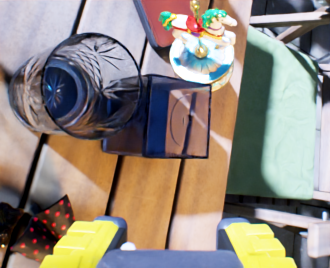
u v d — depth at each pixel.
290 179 0.978
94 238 0.126
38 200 0.330
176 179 0.434
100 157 0.374
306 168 1.031
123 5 0.414
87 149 0.366
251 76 0.925
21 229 0.319
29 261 0.319
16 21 0.337
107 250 0.122
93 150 0.370
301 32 1.087
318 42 2.069
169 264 0.054
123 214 0.383
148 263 0.054
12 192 0.317
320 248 0.656
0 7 0.329
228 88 0.510
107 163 0.378
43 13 0.354
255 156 0.898
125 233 0.138
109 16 0.401
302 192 1.004
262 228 0.137
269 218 0.833
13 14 0.336
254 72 0.935
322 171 1.073
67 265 0.109
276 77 0.993
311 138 1.067
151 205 0.406
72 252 0.118
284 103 1.002
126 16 0.415
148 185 0.407
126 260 0.054
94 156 0.370
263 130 0.930
